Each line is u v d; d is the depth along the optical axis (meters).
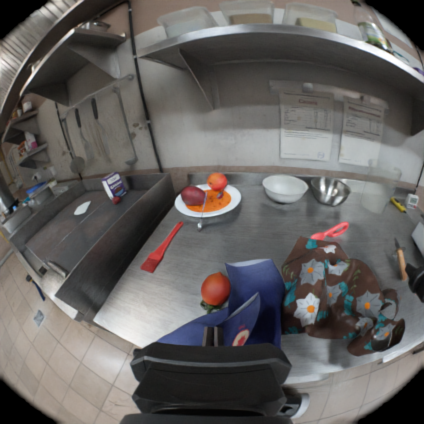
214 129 0.603
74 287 0.286
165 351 0.085
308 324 0.170
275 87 0.431
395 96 0.227
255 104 0.498
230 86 0.475
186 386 0.051
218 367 0.071
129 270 0.393
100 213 0.669
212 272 0.368
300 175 0.606
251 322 0.213
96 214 0.667
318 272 0.235
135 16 0.265
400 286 0.186
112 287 0.409
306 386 0.385
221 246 0.434
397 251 0.247
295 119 0.485
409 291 0.158
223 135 0.610
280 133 0.542
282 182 0.609
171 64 0.373
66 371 0.435
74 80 0.521
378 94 0.273
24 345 0.442
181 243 0.461
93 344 0.733
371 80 0.251
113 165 0.853
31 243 0.530
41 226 0.644
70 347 0.653
